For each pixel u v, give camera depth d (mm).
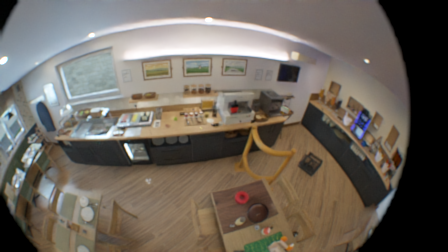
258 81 2553
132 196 1836
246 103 2290
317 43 1312
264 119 2235
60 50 1212
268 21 990
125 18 862
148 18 1081
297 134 3209
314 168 2025
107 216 1101
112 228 828
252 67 2364
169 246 1162
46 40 410
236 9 771
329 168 1976
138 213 1579
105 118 2333
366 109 1377
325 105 2858
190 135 2185
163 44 1903
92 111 1661
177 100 2486
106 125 2358
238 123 2257
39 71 1342
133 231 1281
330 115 2422
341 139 1961
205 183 2177
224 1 606
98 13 494
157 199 1858
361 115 1369
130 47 1811
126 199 1761
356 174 1220
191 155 2392
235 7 717
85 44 1541
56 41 610
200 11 936
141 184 2078
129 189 1947
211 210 1372
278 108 2428
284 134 3251
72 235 486
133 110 2414
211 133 2169
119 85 2112
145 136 1952
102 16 586
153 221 1501
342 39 480
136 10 691
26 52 276
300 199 1601
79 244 435
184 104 2543
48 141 2330
